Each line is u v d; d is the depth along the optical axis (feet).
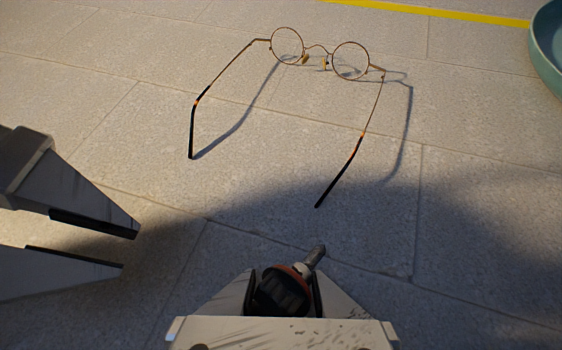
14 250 0.281
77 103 0.827
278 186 0.650
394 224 0.590
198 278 0.539
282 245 0.571
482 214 0.598
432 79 0.847
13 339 0.490
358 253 0.558
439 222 0.590
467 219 0.593
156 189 0.654
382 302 0.507
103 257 0.567
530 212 0.598
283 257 0.558
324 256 0.557
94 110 0.809
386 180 0.652
